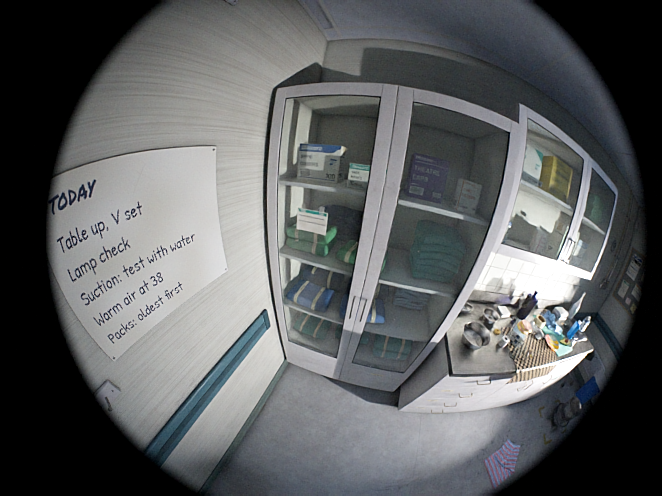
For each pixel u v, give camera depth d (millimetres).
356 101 493
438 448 556
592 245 372
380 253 660
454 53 552
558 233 481
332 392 1107
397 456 558
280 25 357
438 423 782
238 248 635
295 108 548
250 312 763
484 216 512
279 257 810
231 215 565
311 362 1126
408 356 850
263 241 797
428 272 643
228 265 590
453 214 545
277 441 613
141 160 194
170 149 263
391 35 581
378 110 486
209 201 442
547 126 344
